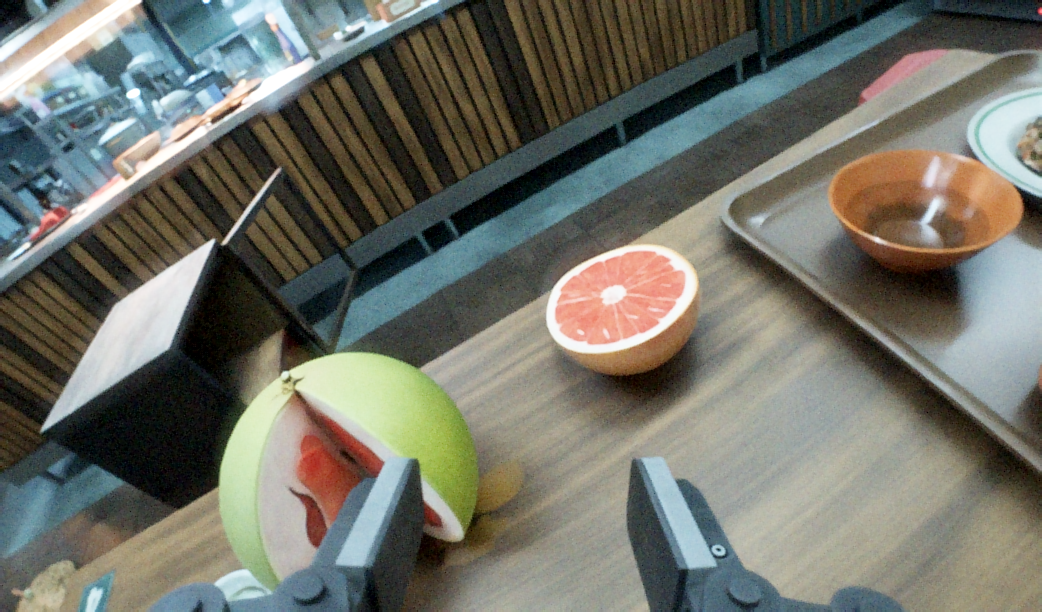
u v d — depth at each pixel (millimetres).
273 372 1126
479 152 1796
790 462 230
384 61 1472
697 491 95
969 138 304
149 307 927
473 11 1486
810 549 198
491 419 328
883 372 241
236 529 192
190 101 3854
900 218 295
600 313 290
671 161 1848
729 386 276
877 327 240
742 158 1688
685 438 264
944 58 433
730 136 1825
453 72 1578
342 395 213
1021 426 188
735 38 1912
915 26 1954
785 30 1969
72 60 4031
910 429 214
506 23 1548
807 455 229
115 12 1388
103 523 1562
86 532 1562
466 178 1823
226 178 1471
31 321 1423
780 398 257
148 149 1637
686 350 308
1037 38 1536
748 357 285
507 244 1852
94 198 1687
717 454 250
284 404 213
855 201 303
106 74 4350
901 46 1864
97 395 724
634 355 261
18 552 1637
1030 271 238
